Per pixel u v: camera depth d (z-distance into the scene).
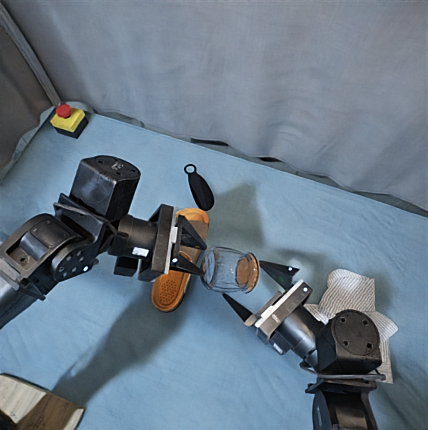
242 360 0.657
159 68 0.688
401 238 0.779
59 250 0.316
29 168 0.845
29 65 0.790
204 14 0.552
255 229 0.782
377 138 0.649
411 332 0.685
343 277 0.725
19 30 0.718
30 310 0.690
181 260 0.425
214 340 0.673
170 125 0.863
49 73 0.845
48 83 0.855
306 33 0.523
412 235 0.783
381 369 0.648
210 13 0.548
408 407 0.627
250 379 0.642
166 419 0.609
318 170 0.833
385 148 0.658
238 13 0.533
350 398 0.377
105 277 0.725
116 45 0.690
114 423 0.604
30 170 0.843
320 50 0.542
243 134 0.801
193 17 0.561
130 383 0.635
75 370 0.642
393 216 0.805
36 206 0.798
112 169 0.363
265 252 0.757
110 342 0.667
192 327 0.683
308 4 0.477
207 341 0.672
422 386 0.643
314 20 0.499
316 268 0.743
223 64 0.650
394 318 0.697
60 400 0.608
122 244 0.401
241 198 0.818
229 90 0.709
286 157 0.844
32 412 0.601
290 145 0.797
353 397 0.380
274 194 0.825
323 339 0.384
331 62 0.549
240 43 0.584
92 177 0.352
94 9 0.625
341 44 0.511
